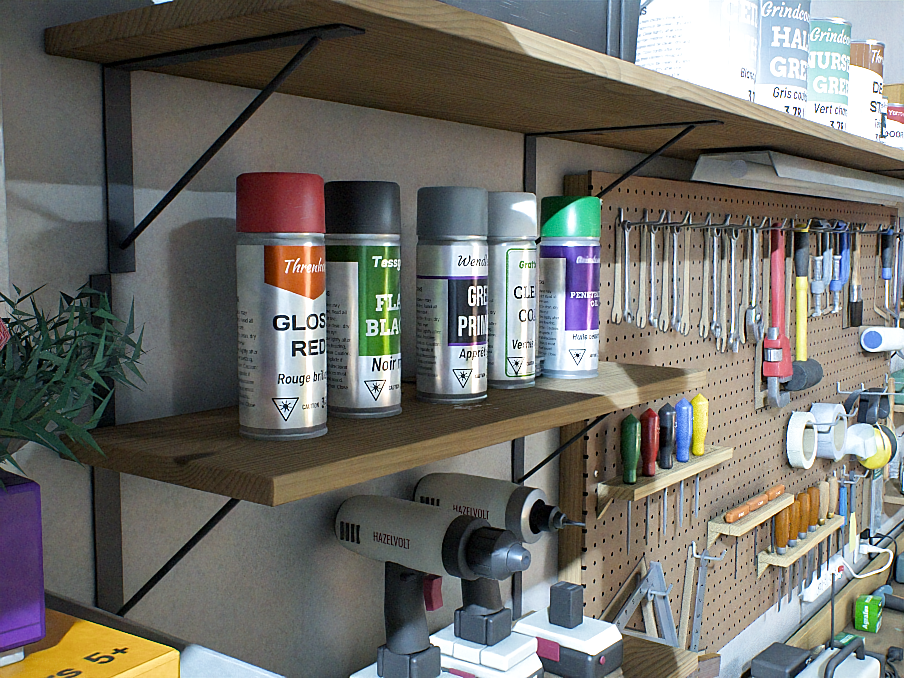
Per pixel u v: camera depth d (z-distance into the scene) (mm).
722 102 1024
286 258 727
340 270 826
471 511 1033
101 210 780
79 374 376
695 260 1586
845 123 1582
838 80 1553
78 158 762
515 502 1012
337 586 1026
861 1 2386
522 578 1314
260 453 694
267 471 640
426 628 966
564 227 1070
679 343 1556
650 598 1468
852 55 1696
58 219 751
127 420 811
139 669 357
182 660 543
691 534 1641
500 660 1025
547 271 1086
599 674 1110
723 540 1757
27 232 732
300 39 660
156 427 790
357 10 590
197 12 630
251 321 735
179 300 845
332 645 1025
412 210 1086
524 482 1304
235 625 918
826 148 1427
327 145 975
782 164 1410
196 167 730
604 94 919
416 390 993
